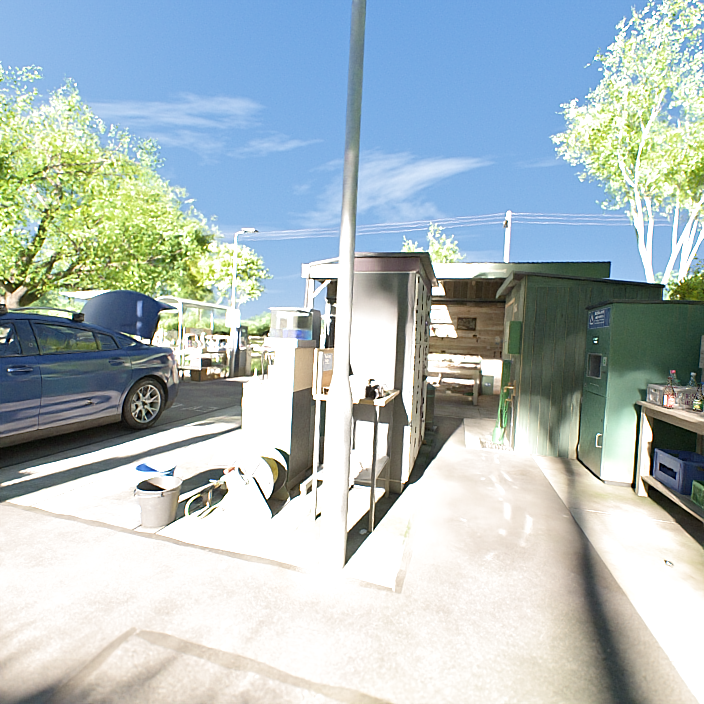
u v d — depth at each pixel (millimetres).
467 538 2566
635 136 11868
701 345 3402
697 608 1964
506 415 5336
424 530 2647
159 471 2816
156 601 1822
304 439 3427
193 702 1332
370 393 2589
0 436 3426
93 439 4429
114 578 1975
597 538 2655
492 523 2803
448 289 8079
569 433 4590
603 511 3114
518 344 4798
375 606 1862
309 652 1569
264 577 2044
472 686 1449
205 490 2814
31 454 3810
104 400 4396
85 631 1621
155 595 1863
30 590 1855
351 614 1799
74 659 1482
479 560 2308
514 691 1437
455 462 4229
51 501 2809
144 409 5028
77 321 4356
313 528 2600
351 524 2683
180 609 1777
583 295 4525
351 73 2077
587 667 1562
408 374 3198
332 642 1627
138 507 2782
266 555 2251
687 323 3537
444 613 1836
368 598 1917
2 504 2723
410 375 3200
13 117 12607
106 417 4462
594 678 1511
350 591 1964
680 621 1862
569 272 6408
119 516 2634
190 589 1919
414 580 2081
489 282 7858
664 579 2206
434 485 3505
